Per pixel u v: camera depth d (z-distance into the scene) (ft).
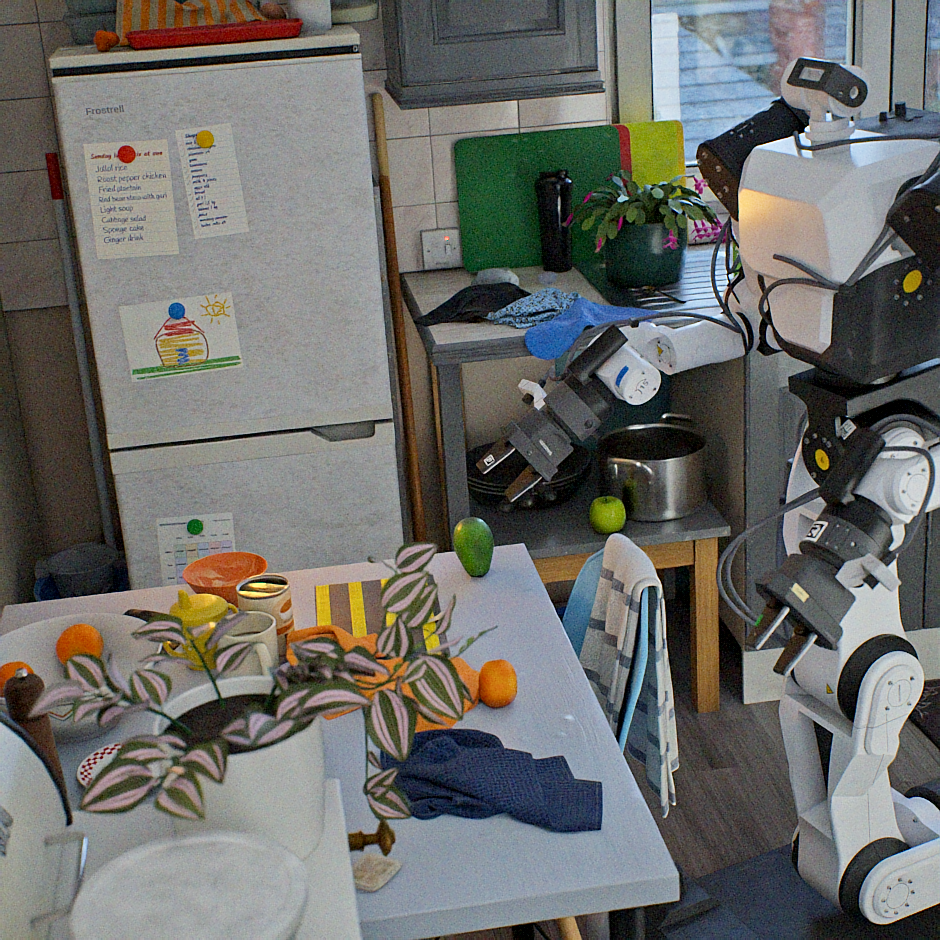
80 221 9.609
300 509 10.441
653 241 11.166
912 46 12.421
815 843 8.158
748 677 11.644
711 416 11.670
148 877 4.177
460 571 8.302
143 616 7.960
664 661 7.564
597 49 10.778
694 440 11.595
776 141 7.173
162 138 9.511
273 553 10.517
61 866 4.844
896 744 7.729
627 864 5.812
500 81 10.739
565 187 11.632
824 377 7.254
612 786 6.302
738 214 7.563
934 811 8.349
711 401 11.625
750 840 10.125
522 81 10.761
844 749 7.688
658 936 8.323
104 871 4.202
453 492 10.985
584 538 11.036
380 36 11.542
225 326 9.951
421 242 12.080
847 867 8.018
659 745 7.639
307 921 4.512
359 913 5.641
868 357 6.914
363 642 7.210
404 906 5.662
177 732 4.603
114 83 9.365
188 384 10.046
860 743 7.615
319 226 9.833
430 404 12.580
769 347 8.046
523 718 6.843
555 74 10.794
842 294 6.649
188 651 7.400
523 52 10.697
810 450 7.454
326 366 10.143
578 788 6.263
